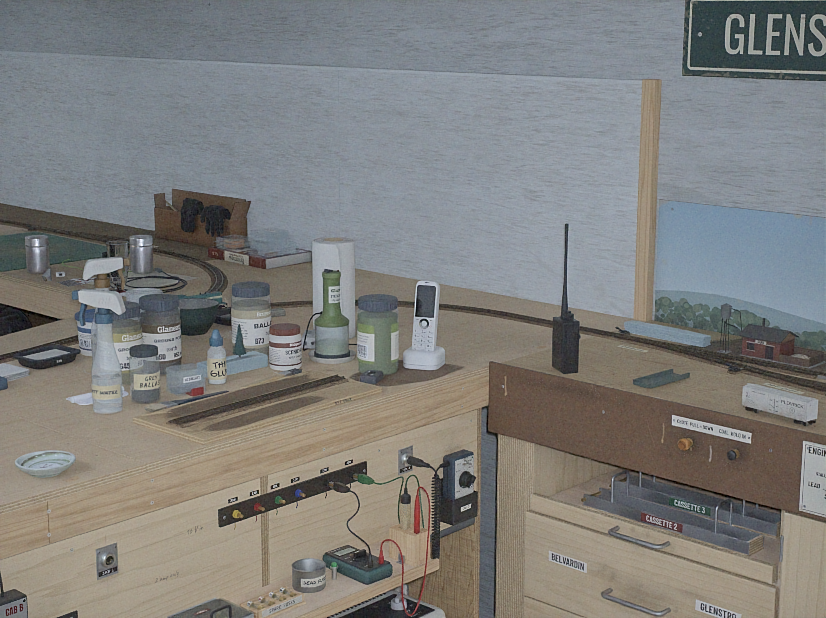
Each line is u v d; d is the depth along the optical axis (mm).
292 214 4260
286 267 4119
